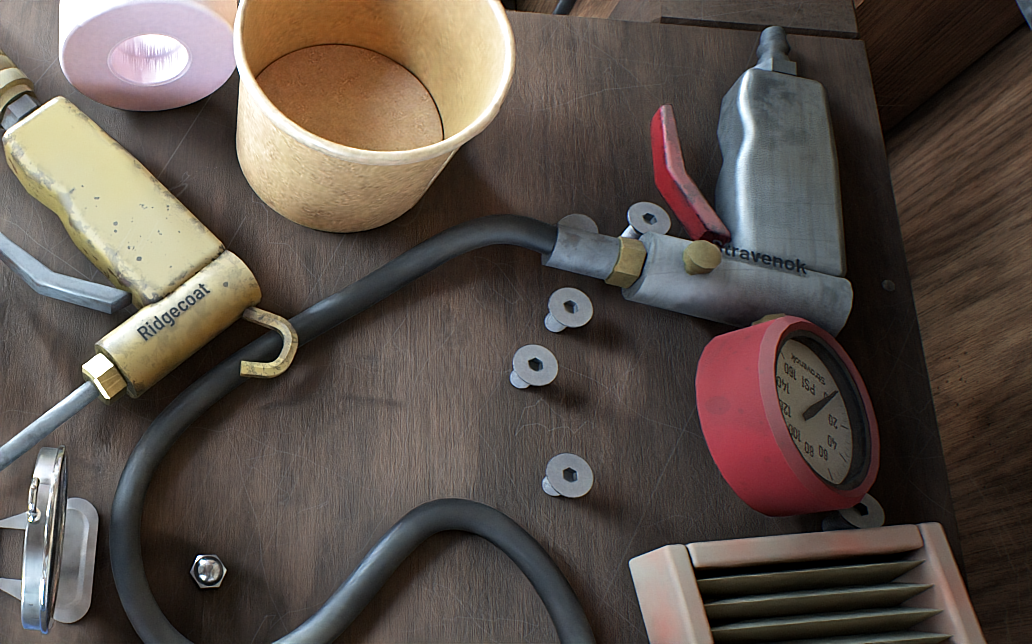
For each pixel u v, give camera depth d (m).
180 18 0.376
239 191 0.417
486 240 0.384
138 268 0.378
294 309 0.398
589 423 0.382
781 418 0.327
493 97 0.354
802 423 0.344
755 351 0.338
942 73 0.562
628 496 0.372
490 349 0.392
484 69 0.377
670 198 0.398
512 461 0.377
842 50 0.441
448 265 0.405
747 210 0.381
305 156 0.363
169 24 0.379
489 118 0.349
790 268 0.366
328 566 0.363
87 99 0.433
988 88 0.544
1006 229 0.523
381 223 0.408
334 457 0.377
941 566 0.336
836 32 0.444
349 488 0.373
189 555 0.365
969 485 0.531
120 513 0.360
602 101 0.432
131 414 0.383
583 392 0.386
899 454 0.377
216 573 0.351
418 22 0.403
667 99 0.432
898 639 0.332
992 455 0.518
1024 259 0.511
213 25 0.379
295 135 0.349
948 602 0.332
